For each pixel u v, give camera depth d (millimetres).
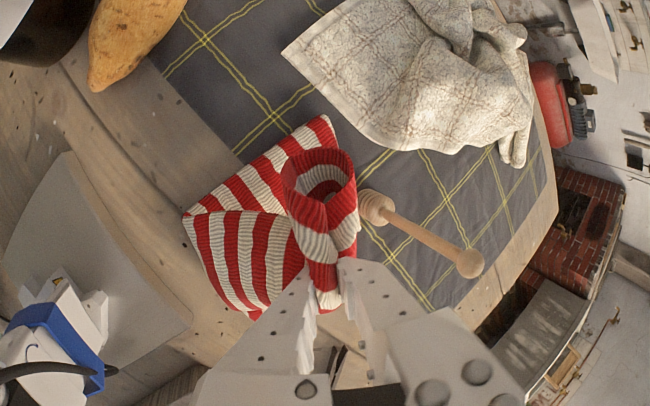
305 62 146
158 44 117
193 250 165
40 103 91
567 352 1085
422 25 156
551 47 911
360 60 155
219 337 191
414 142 172
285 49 140
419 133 168
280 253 125
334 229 112
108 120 122
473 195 224
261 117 153
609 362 751
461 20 127
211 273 149
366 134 172
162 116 135
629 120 618
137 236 150
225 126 148
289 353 59
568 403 852
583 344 1072
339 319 220
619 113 681
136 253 149
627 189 870
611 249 899
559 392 984
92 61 82
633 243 938
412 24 154
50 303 73
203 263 151
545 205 288
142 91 125
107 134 126
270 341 64
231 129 150
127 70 102
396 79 166
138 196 144
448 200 216
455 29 134
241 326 193
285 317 74
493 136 170
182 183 151
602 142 957
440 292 250
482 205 233
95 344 99
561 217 1290
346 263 102
